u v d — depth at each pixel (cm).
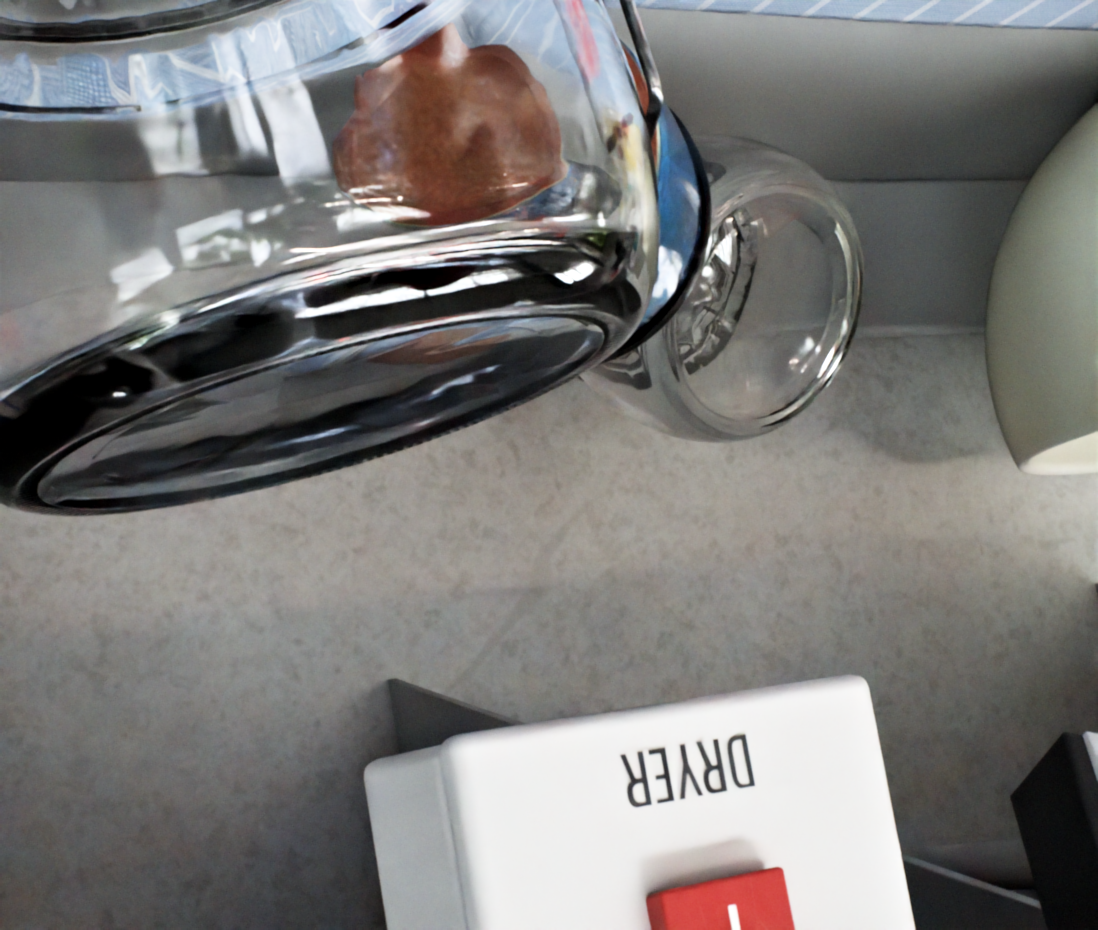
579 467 83.9
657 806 35.5
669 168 60.4
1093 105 83.1
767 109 80.2
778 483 88.6
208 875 72.8
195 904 72.4
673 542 85.4
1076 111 87.8
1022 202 82.5
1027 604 94.1
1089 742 16.6
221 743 74.1
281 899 73.9
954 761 90.1
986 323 84.2
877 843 37.6
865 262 91.5
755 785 36.6
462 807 33.9
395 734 77.4
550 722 35.0
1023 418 80.9
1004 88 82.7
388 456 79.8
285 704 75.6
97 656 72.5
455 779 34.0
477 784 33.9
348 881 75.3
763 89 77.6
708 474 86.9
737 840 36.1
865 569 89.9
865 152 88.5
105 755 71.9
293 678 75.9
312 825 75.1
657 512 85.3
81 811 71.1
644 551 84.6
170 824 72.5
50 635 71.9
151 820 72.2
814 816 37.0
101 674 72.5
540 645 81.3
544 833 34.3
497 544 81.3
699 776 36.0
